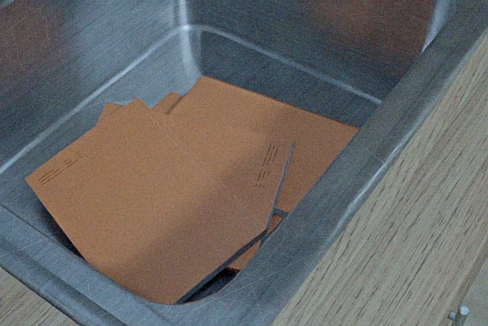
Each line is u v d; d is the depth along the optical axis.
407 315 0.454
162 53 0.916
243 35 0.929
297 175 0.740
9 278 0.470
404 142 0.561
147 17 0.893
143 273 0.655
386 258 0.486
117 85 0.871
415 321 0.451
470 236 0.500
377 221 0.509
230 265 0.666
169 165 0.715
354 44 0.833
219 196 0.692
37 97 0.782
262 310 0.452
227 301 0.459
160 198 0.696
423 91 0.604
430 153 0.557
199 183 0.701
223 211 0.682
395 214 0.514
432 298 0.463
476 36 0.660
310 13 0.846
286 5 0.861
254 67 0.898
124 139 0.738
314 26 0.854
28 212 0.730
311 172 0.744
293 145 0.739
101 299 0.458
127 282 0.651
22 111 0.770
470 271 0.493
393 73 0.822
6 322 0.446
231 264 0.667
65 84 0.813
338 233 0.500
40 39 0.753
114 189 0.707
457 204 0.521
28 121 0.783
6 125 0.757
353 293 0.466
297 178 0.738
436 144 0.564
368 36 0.815
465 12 0.691
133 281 0.651
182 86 0.871
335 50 0.855
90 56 0.831
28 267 0.472
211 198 0.691
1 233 0.493
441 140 0.567
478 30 0.667
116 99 0.854
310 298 0.464
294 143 0.773
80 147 0.738
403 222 0.509
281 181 0.715
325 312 0.456
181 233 0.673
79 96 0.841
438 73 0.621
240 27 0.925
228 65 0.900
